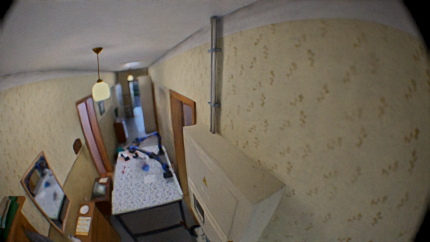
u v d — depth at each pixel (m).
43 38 0.257
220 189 0.580
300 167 0.394
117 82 5.952
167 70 1.947
